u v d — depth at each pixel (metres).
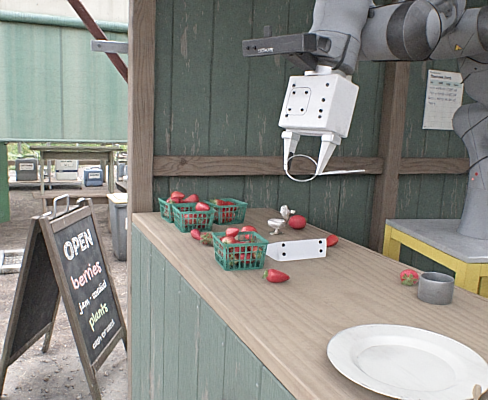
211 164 1.675
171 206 1.430
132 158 1.539
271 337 0.725
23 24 3.781
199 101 1.664
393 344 0.705
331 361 0.623
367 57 0.846
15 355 1.994
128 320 1.689
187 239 1.269
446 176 2.192
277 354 0.673
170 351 1.180
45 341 2.339
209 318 0.908
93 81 4.066
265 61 1.733
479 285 1.610
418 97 2.040
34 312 2.073
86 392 2.045
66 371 2.202
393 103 1.909
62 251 1.885
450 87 2.095
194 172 1.656
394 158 1.961
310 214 1.932
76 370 2.212
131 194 1.562
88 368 1.890
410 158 2.028
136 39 1.474
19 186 7.239
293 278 0.997
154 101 1.602
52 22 3.801
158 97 1.604
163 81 1.601
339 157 1.885
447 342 0.693
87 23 1.502
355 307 0.855
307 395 0.589
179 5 1.576
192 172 1.653
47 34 3.863
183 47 1.607
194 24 1.607
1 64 3.769
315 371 0.631
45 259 2.010
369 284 0.979
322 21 0.767
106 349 2.080
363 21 0.777
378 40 0.800
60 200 4.407
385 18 0.785
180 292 1.078
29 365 2.235
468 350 0.669
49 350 2.389
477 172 1.313
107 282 2.242
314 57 0.754
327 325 0.775
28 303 1.977
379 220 2.006
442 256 1.234
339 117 0.759
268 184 1.832
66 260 1.902
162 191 1.671
